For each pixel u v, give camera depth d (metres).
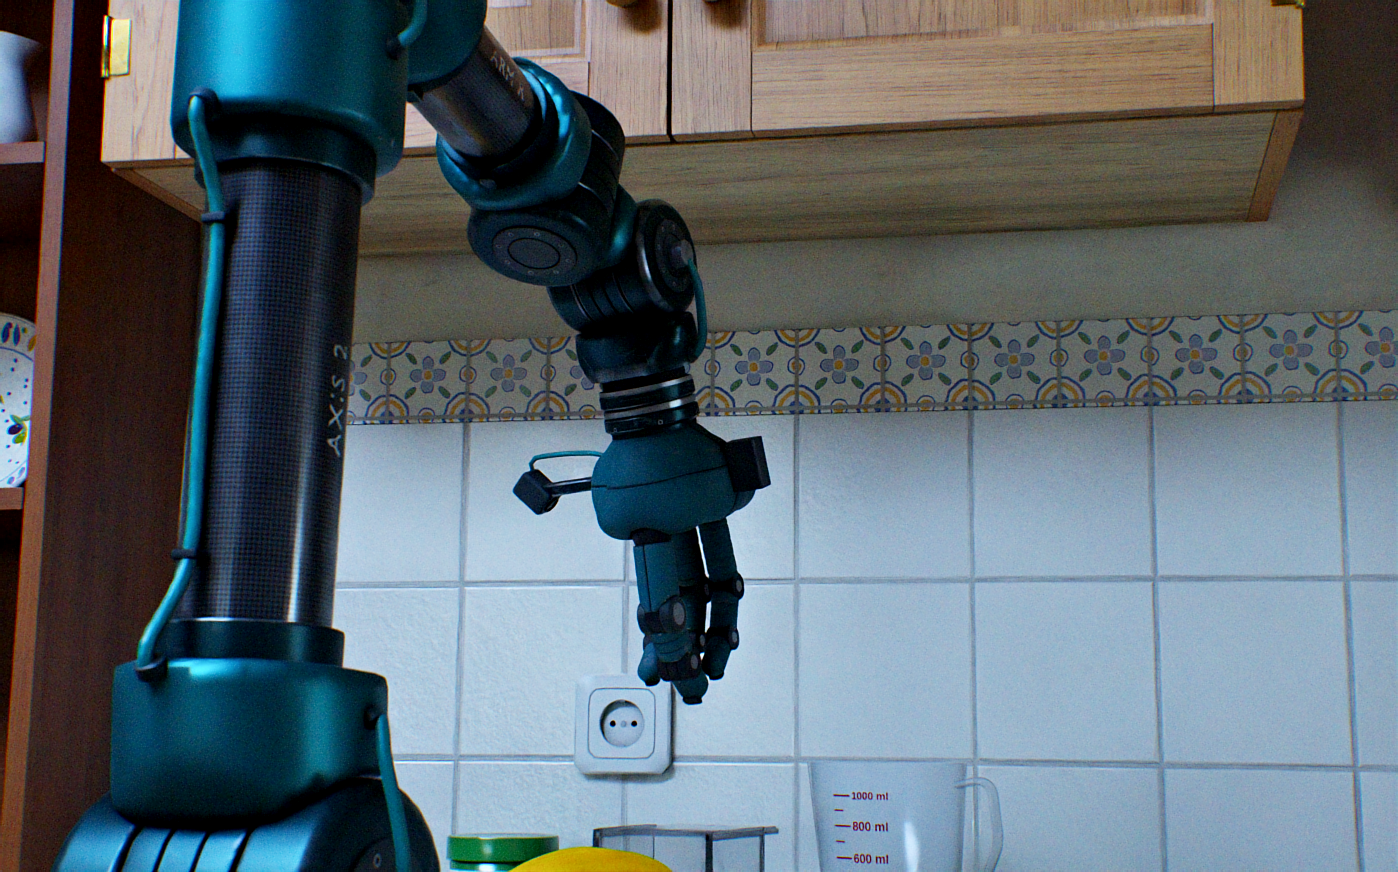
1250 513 1.605
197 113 0.818
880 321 1.694
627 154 1.468
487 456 1.734
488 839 1.538
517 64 1.098
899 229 1.676
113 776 0.794
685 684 1.194
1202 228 1.655
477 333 1.762
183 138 0.858
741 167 1.499
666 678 1.193
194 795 0.770
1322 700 1.573
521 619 1.706
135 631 1.677
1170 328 1.638
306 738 0.777
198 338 0.832
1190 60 1.363
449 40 0.951
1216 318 1.632
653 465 1.172
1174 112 1.370
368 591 1.736
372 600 1.734
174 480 1.752
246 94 0.821
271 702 0.772
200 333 0.818
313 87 0.826
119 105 1.513
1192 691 1.592
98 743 1.614
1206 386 1.625
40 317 1.564
